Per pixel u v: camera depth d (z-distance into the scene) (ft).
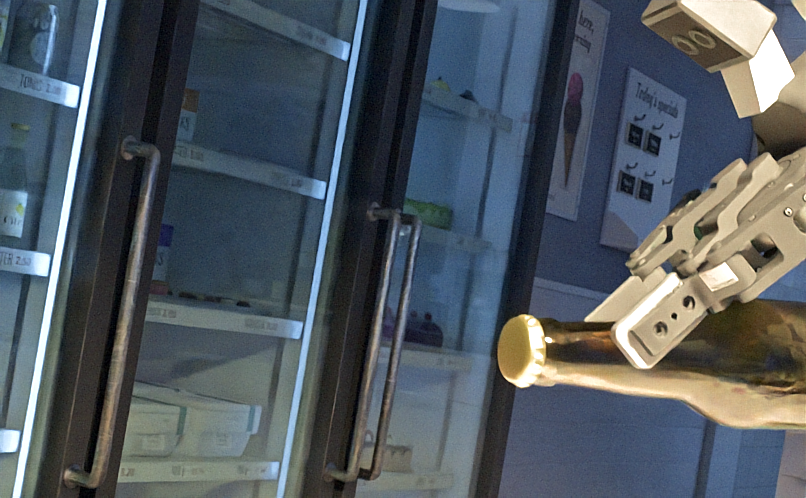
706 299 2.218
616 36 19.332
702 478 24.046
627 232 19.528
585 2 18.349
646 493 22.238
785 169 2.288
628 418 21.270
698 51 2.366
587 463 20.251
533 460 18.814
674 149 21.340
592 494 20.532
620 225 19.578
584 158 18.891
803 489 15.662
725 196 2.378
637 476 21.846
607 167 19.615
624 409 21.102
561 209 18.554
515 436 18.298
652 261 2.377
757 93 2.319
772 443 27.287
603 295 19.912
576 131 18.630
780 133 2.384
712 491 24.266
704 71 22.090
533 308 18.263
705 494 24.004
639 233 20.655
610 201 19.696
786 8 24.220
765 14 2.295
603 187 19.589
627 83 19.723
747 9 2.288
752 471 26.499
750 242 2.258
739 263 2.171
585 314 19.572
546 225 18.319
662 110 20.787
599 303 19.904
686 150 21.884
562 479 19.630
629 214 20.279
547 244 18.409
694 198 2.521
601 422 20.473
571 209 18.796
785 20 24.209
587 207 19.251
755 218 2.172
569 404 19.512
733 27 2.281
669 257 2.509
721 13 2.278
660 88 20.628
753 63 2.314
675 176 21.652
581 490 20.199
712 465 24.100
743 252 2.251
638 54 19.993
